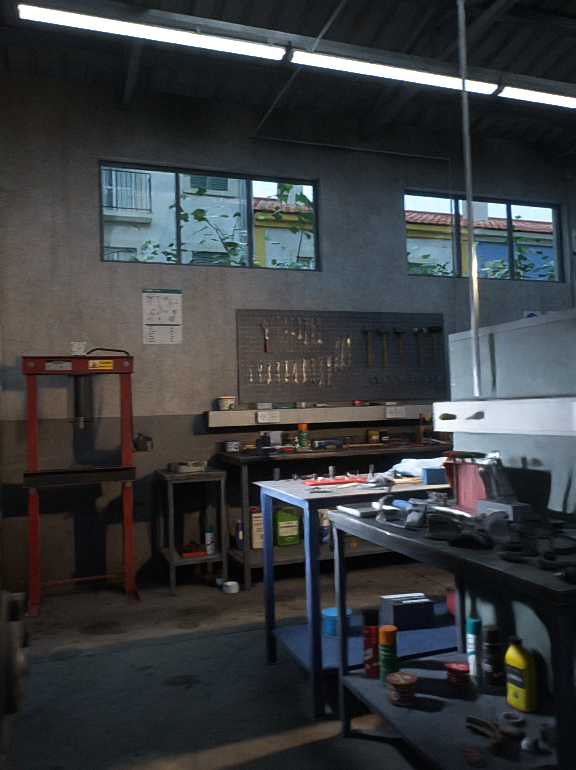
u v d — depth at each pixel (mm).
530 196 6049
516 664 2036
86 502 4567
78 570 4525
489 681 2208
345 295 5342
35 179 4568
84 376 4287
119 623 3679
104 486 4614
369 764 2141
